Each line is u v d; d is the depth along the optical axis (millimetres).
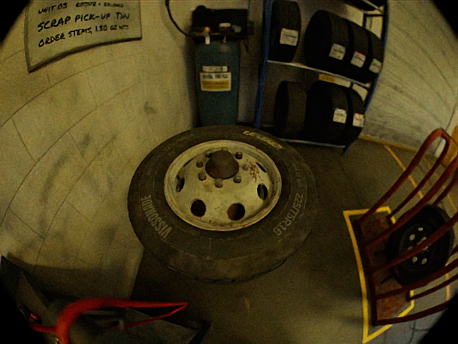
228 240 371
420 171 1661
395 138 2122
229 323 636
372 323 382
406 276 450
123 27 493
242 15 1251
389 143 2228
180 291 786
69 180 409
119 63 598
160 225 387
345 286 730
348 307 589
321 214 1246
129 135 831
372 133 2184
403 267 538
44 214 259
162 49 991
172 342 391
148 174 529
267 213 452
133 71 739
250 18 1373
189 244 354
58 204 339
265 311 694
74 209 425
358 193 1400
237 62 1393
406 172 616
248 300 761
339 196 1387
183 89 1622
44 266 181
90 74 432
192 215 473
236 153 572
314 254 978
